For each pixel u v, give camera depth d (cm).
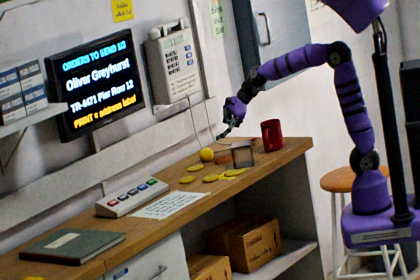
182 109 421.2
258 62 444.8
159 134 406.4
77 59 362.3
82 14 379.3
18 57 356.6
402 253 500.7
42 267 328.3
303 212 421.0
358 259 521.0
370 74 531.7
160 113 411.2
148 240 338.4
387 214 378.2
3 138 351.6
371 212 381.9
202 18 430.7
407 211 369.1
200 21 425.8
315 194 493.8
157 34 397.3
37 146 363.0
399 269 502.7
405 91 369.1
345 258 472.5
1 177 351.0
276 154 396.1
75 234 346.2
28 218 356.1
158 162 410.3
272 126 399.8
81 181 374.9
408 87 368.6
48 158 366.9
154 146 404.2
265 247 407.9
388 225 370.3
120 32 378.8
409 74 367.4
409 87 368.5
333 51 374.3
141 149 398.7
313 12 492.1
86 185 376.7
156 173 406.3
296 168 417.2
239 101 392.4
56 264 328.2
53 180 364.7
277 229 412.9
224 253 408.9
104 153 383.7
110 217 363.2
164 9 413.0
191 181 384.6
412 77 367.5
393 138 362.9
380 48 356.1
